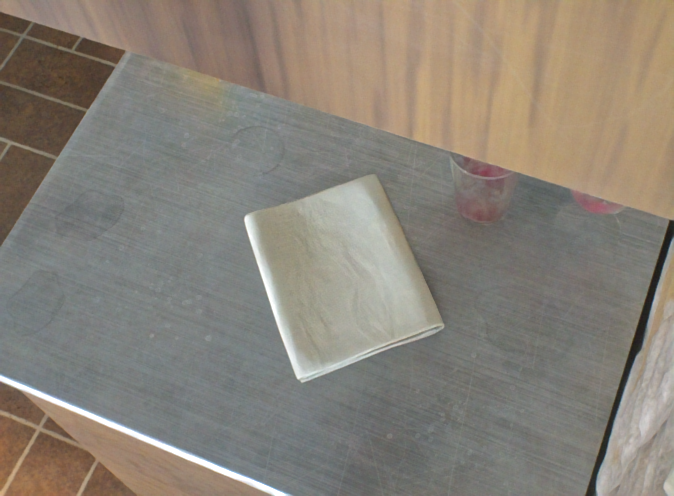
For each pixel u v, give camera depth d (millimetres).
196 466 1040
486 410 867
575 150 242
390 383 885
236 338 916
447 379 883
